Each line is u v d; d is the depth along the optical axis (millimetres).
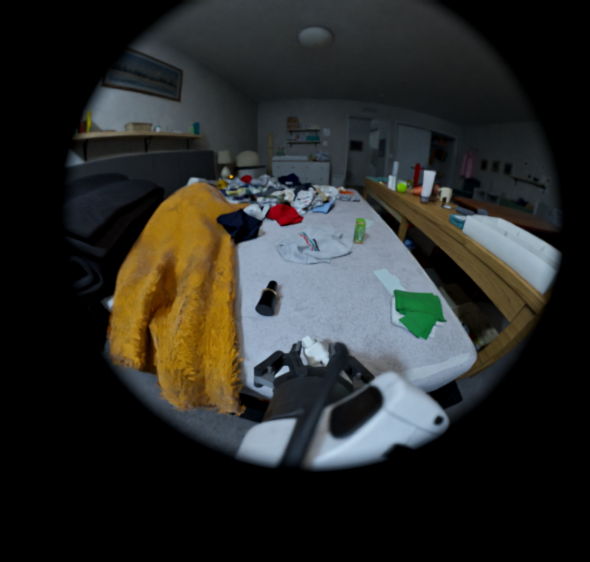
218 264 452
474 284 660
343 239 715
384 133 3644
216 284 369
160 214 550
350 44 1186
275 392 84
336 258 580
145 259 345
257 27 877
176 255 444
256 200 1296
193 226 538
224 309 306
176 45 759
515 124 1318
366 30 906
